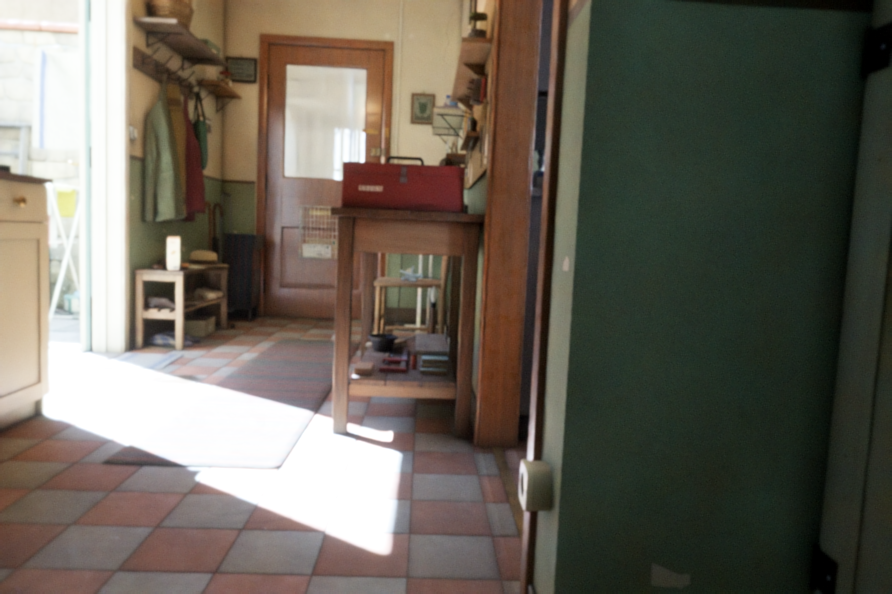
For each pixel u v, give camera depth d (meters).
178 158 3.869
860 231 0.902
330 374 3.215
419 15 5.059
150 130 3.692
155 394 2.715
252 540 1.488
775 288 0.942
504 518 1.667
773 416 0.960
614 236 0.927
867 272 0.885
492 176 2.151
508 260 2.173
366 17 5.046
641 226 0.927
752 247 0.935
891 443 0.826
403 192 2.215
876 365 0.855
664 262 0.933
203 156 4.252
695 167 0.922
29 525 1.511
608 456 0.956
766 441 0.963
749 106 0.917
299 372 3.227
